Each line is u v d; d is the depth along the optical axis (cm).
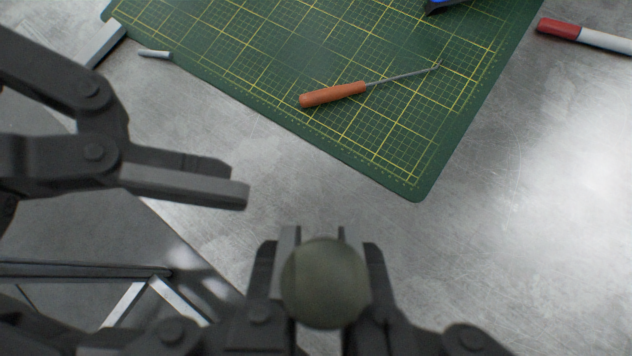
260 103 50.6
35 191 11.0
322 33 52.1
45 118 160.0
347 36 51.3
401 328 8.1
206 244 46.7
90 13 61.0
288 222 45.8
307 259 8.1
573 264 39.4
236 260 45.5
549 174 42.4
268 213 46.5
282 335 7.9
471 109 45.7
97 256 138.0
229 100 51.9
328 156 47.3
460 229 42.3
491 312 39.5
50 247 142.2
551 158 42.8
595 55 45.3
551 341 37.8
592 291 38.4
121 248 137.3
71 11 61.8
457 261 41.4
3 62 10.1
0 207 10.4
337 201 45.5
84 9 61.4
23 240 145.0
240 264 45.3
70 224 143.6
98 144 10.1
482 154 44.2
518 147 43.8
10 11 64.4
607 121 42.9
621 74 44.2
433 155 44.8
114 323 115.6
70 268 85.4
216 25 55.5
